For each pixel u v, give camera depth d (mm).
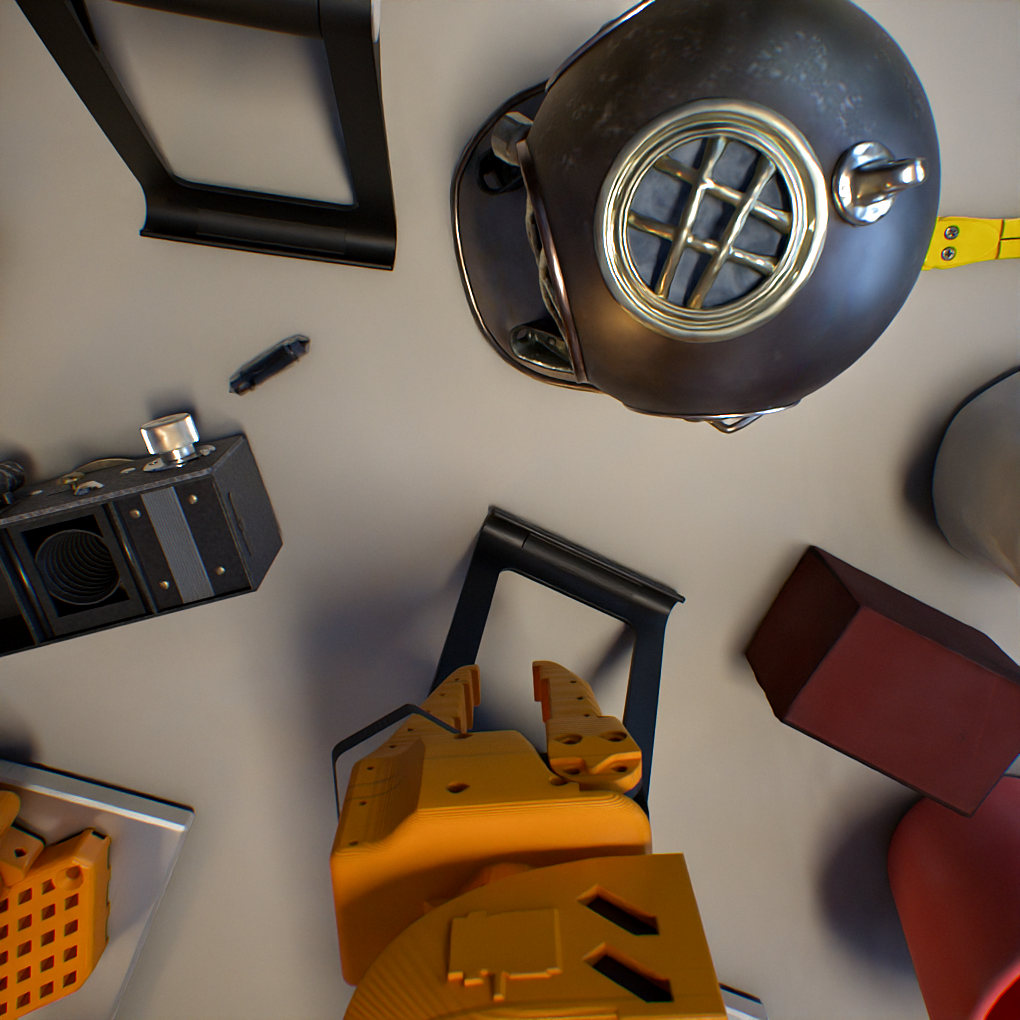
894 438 370
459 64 328
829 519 380
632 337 227
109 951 419
